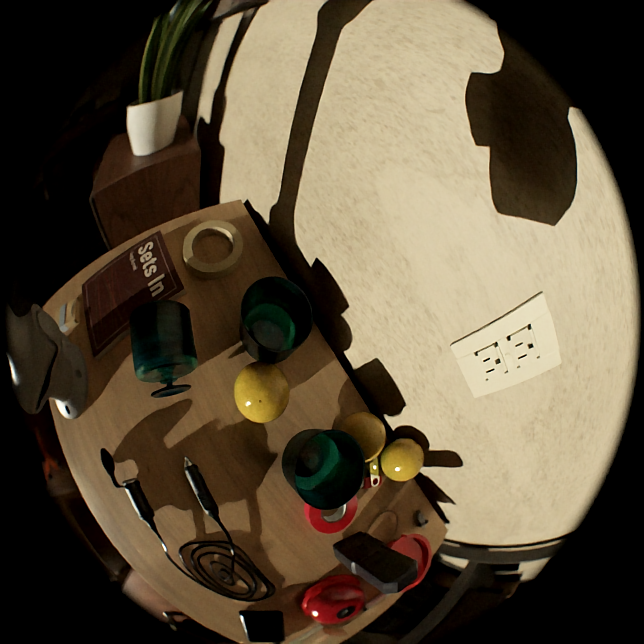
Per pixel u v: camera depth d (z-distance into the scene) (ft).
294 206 0.940
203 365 0.768
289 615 0.302
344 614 0.285
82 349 0.456
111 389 0.506
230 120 1.033
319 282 1.033
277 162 0.890
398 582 0.284
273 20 0.329
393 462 0.785
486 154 0.297
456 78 0.217
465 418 0.640
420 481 1.016
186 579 0.248
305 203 0.876
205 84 1.082
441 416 0.739
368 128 0.504
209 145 1.464
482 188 0.354
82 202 2.203
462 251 0.476
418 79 0.295
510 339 0.415
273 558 0.510
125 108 1.479
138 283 0.691
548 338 0.306
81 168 1.770
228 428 0.716
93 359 0.486
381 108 0.433
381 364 0.920
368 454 0.713
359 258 0.784
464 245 0.464
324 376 0.994
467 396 0.611
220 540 0.466
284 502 0.670
